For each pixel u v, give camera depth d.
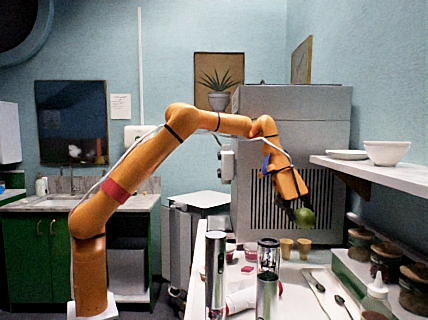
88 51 2.423
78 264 0.843
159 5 2.376
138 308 2.271
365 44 1.150
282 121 1.185
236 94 1.263
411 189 0.566
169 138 0.852
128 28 2.399
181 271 2.058
